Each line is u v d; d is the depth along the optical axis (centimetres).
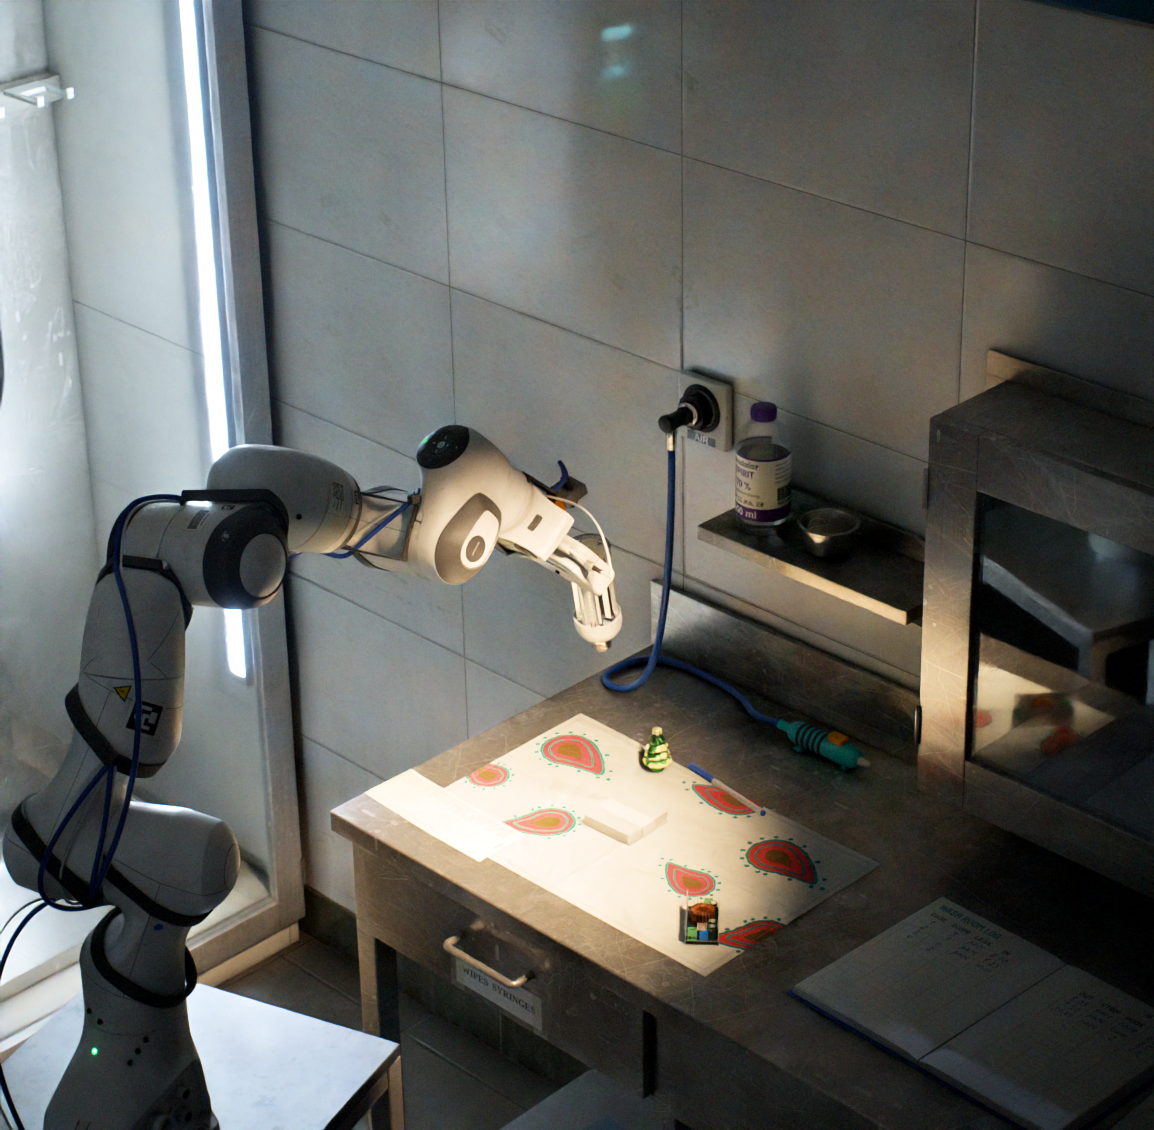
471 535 337.2
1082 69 318.8
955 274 341.3
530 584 418.7
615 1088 398.6
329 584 455.7
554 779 369.7
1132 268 322.4
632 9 366.3
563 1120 415.6
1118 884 345.5
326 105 417.7
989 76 328.4
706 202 367.6
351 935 483.7
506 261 399.6
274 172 431.8
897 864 350.4
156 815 304.1
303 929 494.1
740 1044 319.4
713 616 389.7
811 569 357.6
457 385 416.3
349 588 452.1
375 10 402.9
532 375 403.4
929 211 341.1
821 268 356.7
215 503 310.5
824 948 335.1
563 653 418.2
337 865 480.0
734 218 364.9
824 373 362.1
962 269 340.3
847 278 354.1
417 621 441.8
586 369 394.7
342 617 456.0
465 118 396.3
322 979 482.0
